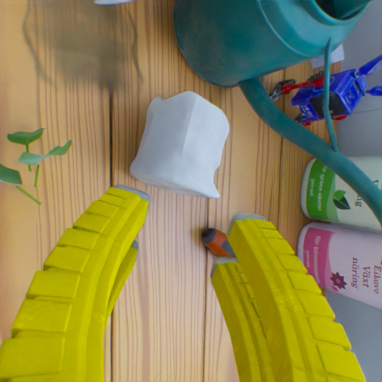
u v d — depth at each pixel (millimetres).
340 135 490
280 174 392
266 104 299
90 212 132
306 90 342
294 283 124
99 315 91
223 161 347
